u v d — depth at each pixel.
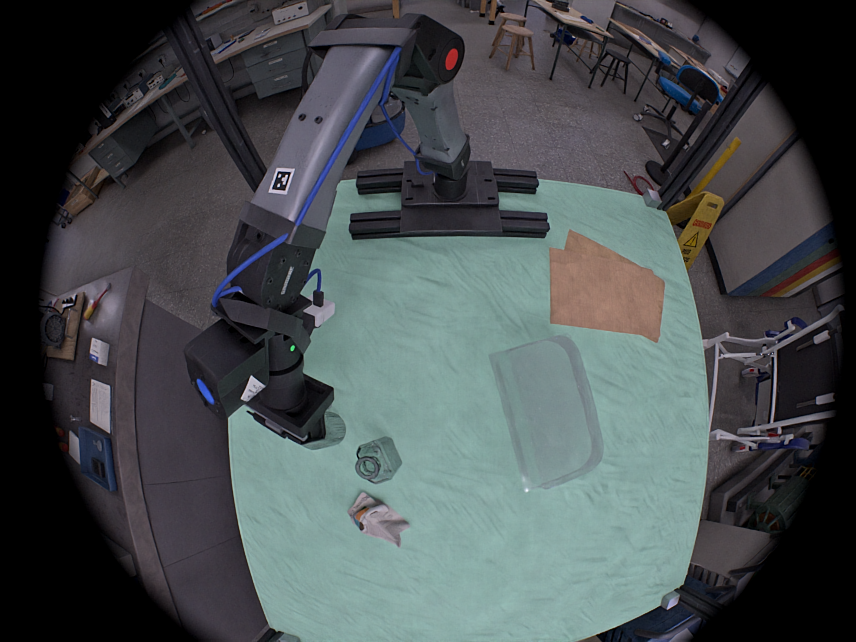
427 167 0.493
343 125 0.190
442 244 0.620
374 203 0.648
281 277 0.229
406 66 0.195
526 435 0.517
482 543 0.455
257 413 0.316
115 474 0.398
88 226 1.744
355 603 0.400
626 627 0.449
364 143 1.623
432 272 0.601
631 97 2.229
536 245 0.625
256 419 0.314
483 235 0.621
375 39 0.150
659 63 1.379
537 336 0.569
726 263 1.442
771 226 0.921
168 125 1.929
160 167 1.883
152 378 0.697
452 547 0.452
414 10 2.900
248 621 0.653
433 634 0.377
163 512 0.546
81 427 0.388
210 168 1.789
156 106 1.593
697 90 1.223
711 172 1.220
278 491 0.470
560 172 1.751
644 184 1.783
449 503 0.479
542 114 1.945
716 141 0.385
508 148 1.796
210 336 0.216
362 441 0.508
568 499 0.479
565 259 0.615
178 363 0.866
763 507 0.705
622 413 0.527
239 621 0.598
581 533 0.455
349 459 0.498
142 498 0.461
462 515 0.473
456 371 0.548
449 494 0.484
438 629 0.383
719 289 1.558
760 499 0.939
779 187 0.762
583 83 2.199
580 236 0.634
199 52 0.213
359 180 0.619
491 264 0.609
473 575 0.433
